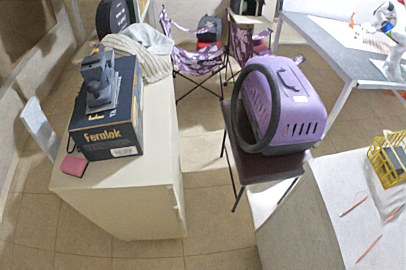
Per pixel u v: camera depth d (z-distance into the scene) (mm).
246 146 953
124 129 569
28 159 1594
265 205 1398
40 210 1286
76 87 2296
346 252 397
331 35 1596
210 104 2063
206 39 2253
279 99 750
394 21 2002
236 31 1522
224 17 2679
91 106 562
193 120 1924
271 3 2545
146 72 918
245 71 962
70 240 1172
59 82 2395
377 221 437
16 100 1601
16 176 1459
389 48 1656
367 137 1792
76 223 1263
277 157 1000
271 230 904
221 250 1200
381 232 413
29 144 1712
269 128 782
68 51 2747
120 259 1132
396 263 338
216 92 2183
